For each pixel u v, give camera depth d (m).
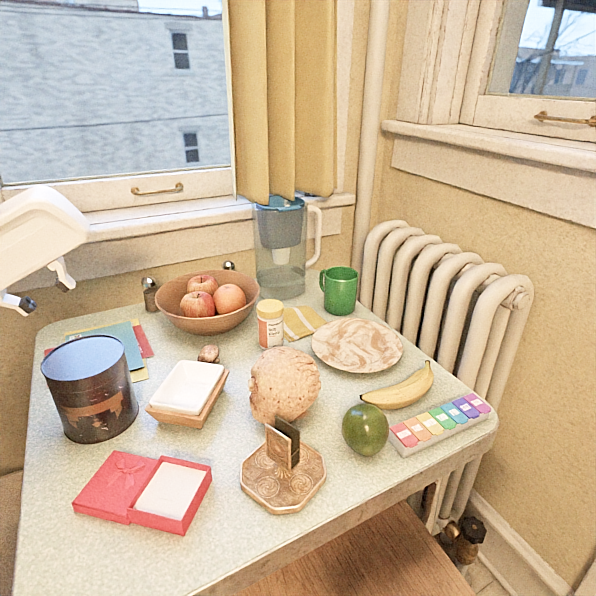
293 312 0.941
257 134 0.881
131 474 0.558
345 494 0.558
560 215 0.778
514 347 0.886
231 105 0.883
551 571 0.995
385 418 0.603
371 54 1.004
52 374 0.577
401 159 1.133
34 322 0.944
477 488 1.171
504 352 0.898
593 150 0.722
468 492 1.122
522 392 0.964
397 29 1.064
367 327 0.902
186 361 0.729
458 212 1.019
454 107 1.040
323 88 0.905
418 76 1.011
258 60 0.811
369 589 0.718
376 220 1.320
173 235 0.998
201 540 0.499
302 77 0.939
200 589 0.454
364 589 0.718
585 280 0.780
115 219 0.943
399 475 0.586
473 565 1.183
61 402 0.587
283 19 0.812
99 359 0.609
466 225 1.005
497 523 1.114
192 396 0.686
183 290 0.970
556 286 0.834
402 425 0.637
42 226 0.462
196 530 0.510
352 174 1.198
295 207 0.922
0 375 0.957
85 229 0.481
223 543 0.497
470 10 0.940
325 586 0.720
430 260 0.912
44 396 0.712
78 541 0.496
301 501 0.539
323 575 0.736
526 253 0.878
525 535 1.050
